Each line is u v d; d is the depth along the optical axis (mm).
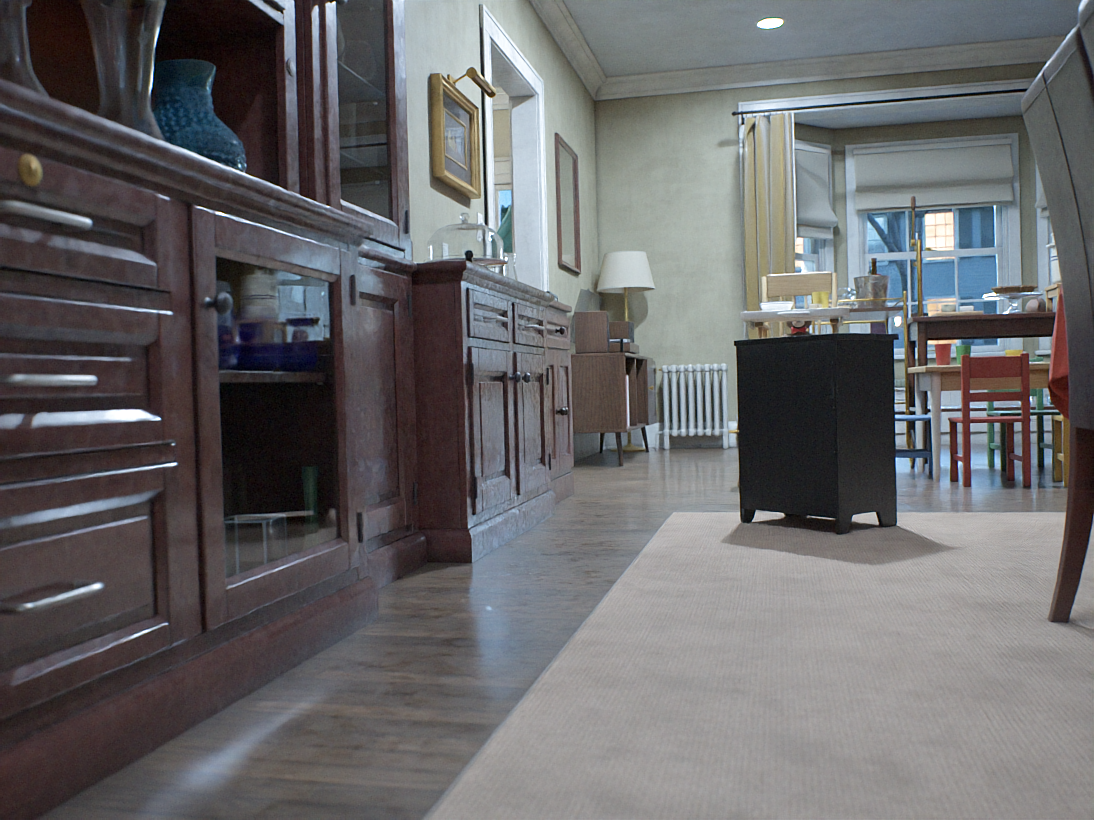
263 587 1602
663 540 2940
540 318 3542
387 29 2524
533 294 3390
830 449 2960
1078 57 1469
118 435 1259
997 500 3710
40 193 1138
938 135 7460
